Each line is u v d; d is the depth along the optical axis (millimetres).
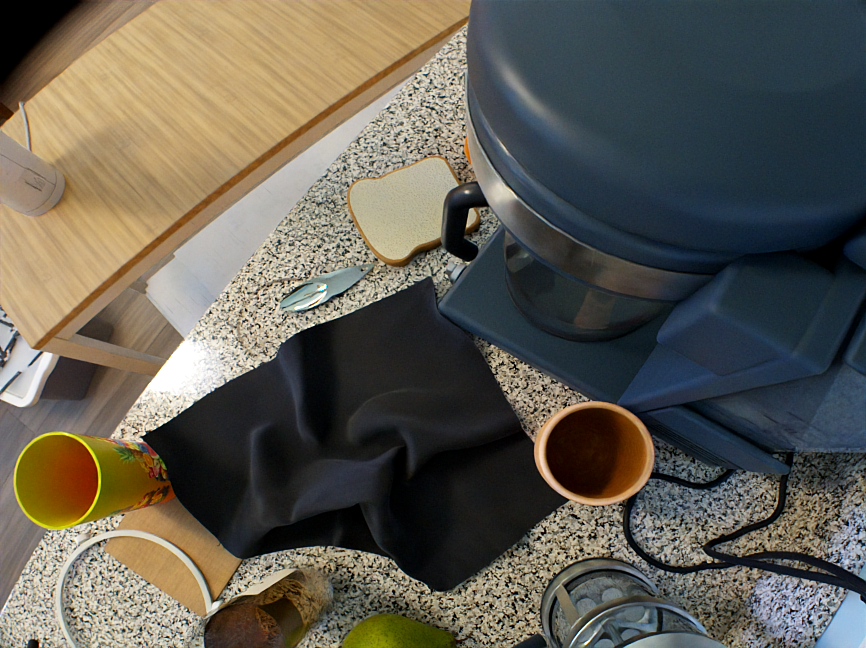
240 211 1220
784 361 186
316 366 466
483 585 449
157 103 697
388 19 719
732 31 152
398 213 494
